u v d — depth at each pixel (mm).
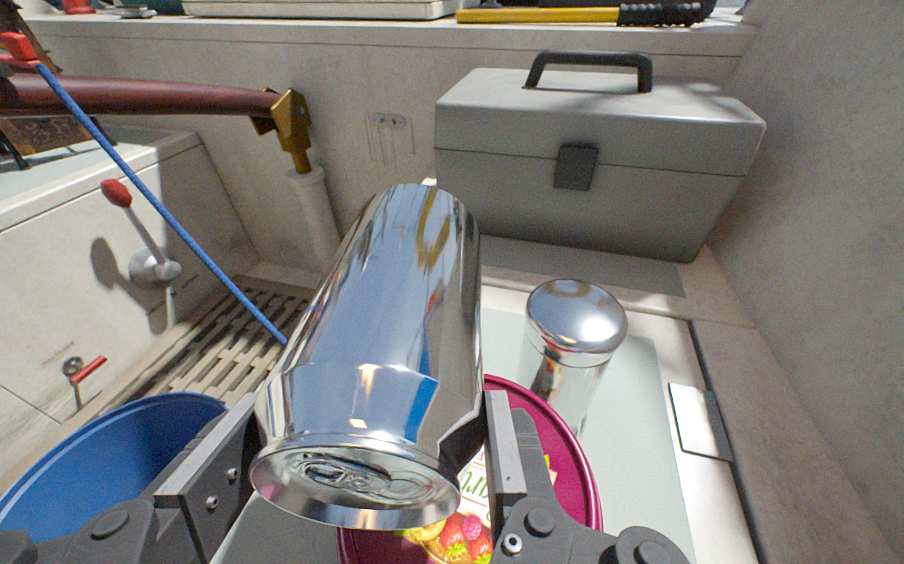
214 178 903
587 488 143
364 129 722
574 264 436
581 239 450
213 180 902
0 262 565
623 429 277
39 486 394
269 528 230
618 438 272
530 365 218
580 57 406
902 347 239
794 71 396
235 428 92
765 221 381
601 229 433
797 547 220
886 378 243
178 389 719
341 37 621
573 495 143
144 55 749
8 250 572
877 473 235
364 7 648
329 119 729
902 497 220
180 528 75
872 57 312
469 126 396
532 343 206
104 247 698
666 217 401
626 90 420
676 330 355
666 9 518
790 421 282
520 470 78
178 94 476
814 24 385
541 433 163
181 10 809
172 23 687
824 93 350
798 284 325
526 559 60
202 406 466
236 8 709
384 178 785
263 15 704
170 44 717
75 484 425
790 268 337
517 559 60
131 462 474
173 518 73
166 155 782
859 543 221
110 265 713
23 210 581
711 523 230
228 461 88
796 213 346
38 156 724
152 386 757
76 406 697
